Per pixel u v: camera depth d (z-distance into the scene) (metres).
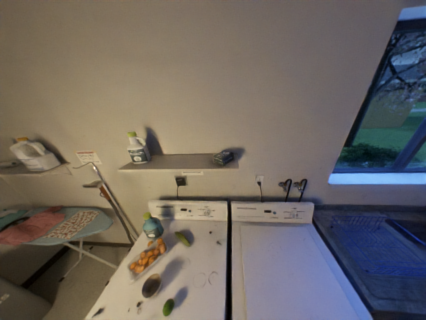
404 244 0.849
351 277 0.718
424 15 0.616
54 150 1.053
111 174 1.134
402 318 0.645
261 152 0.926
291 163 0.951
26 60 0.752
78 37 0.682
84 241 1.759
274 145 0.893
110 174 1.135
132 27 0.646
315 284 0.666
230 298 1.246
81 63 0.739
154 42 0.668
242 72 0.703
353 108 0.748
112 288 0.713
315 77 0.690
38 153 0.951
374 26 0.583
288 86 0.719
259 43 0.640
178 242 0.924
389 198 1.039
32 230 1.101
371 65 0.649
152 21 0.630
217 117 0.829
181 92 0.774
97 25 0.652
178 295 0.672
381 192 1.016
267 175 1.018
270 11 0.584
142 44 0.676
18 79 0.806
